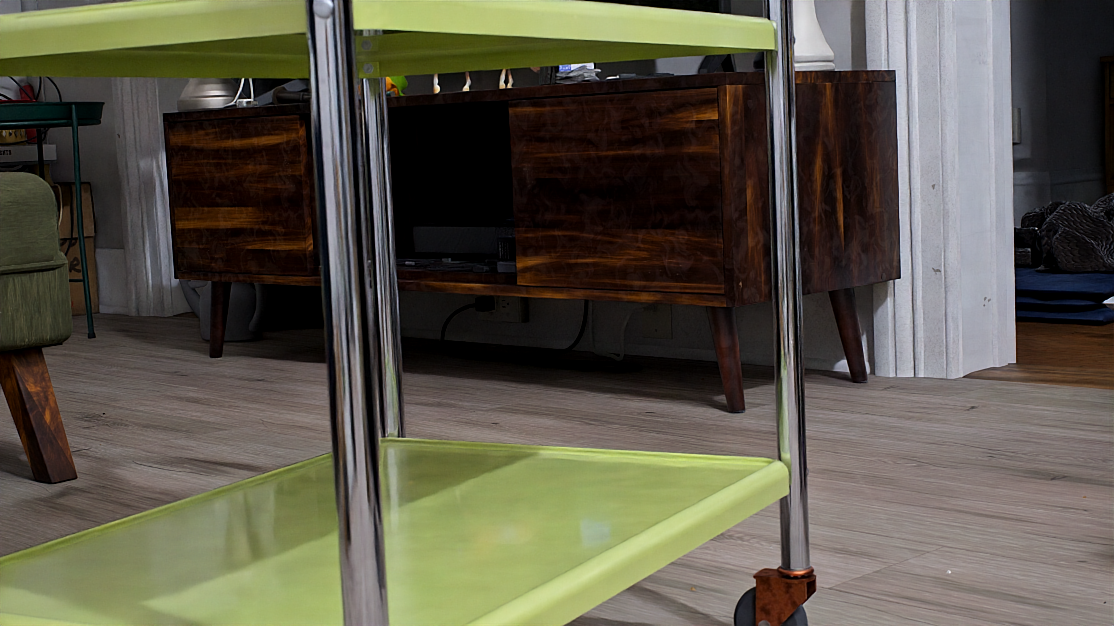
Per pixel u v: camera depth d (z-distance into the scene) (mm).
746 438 2236
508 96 2621
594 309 3173
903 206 2665
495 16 877
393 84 2964
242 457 2269
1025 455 2042
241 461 2241
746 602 1311
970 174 2653
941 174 2629
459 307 3437
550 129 2566
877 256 2602
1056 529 1678
